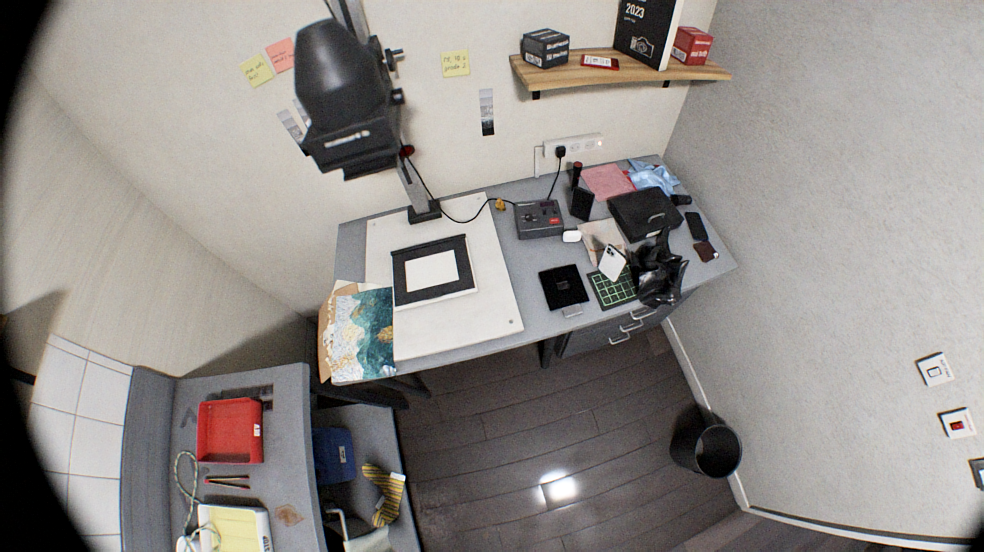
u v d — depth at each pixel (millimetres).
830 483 555
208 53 433
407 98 761
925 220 333
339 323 818
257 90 567
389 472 1017
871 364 480
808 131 585
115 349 391
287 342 1286
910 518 261
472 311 835
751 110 750
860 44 369
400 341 781
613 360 1516
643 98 986
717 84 845
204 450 460
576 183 1081
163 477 378
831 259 596
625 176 1163
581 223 1035
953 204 267
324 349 785
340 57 340
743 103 770
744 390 1006
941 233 300
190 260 776
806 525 610
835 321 597
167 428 469
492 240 972
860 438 484
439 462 1224
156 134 487
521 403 1401
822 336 642
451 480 1176
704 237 983
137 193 553
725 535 937
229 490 431
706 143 991
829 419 601
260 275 1119
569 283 894
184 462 437
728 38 727
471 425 1335
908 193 364
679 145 1146
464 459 1238
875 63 354
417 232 994
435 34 641
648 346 1551
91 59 242
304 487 479
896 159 376
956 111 222
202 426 489
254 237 941
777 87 633
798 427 723
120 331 423
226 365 834
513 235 1009
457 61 719
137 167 510
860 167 468
